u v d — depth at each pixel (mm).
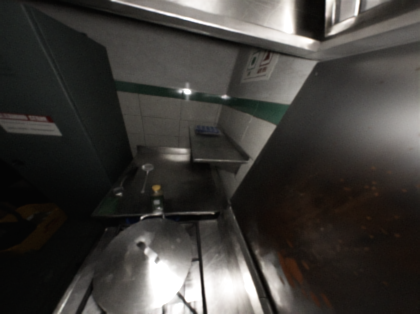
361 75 222
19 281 860
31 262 952
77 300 419
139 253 366
